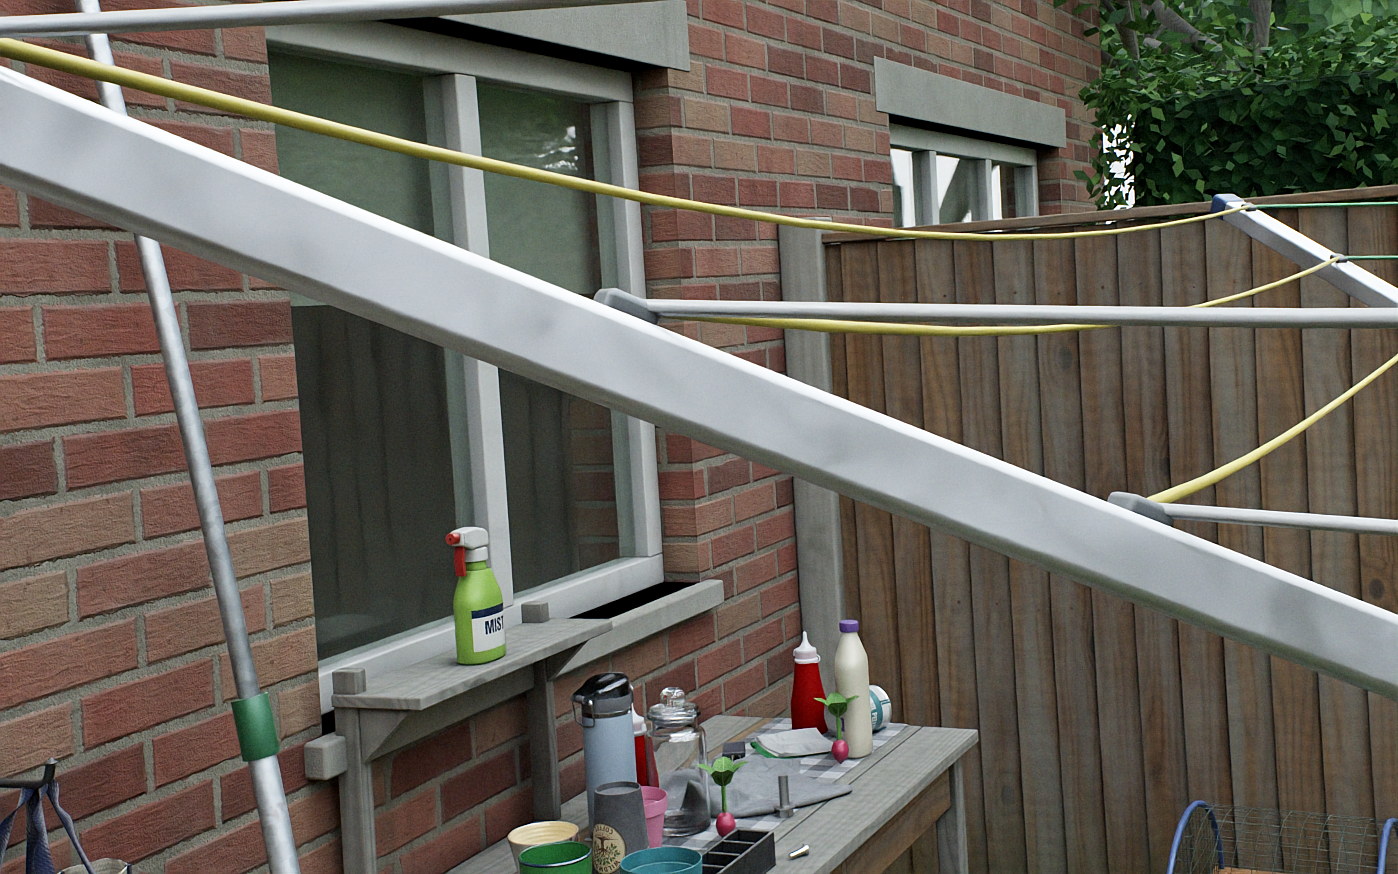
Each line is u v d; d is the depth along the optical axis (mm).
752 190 3812
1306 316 324
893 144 4904
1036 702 3811
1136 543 430
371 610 4244
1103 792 3764
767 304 376
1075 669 3769
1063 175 6309
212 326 2259
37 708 2000
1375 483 3485
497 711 2836
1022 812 3853
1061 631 3771
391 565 4208
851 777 3030
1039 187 6298
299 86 2727
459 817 2734
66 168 342
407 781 2614
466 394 2970
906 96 4753
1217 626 440
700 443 3543
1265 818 3468
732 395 391
